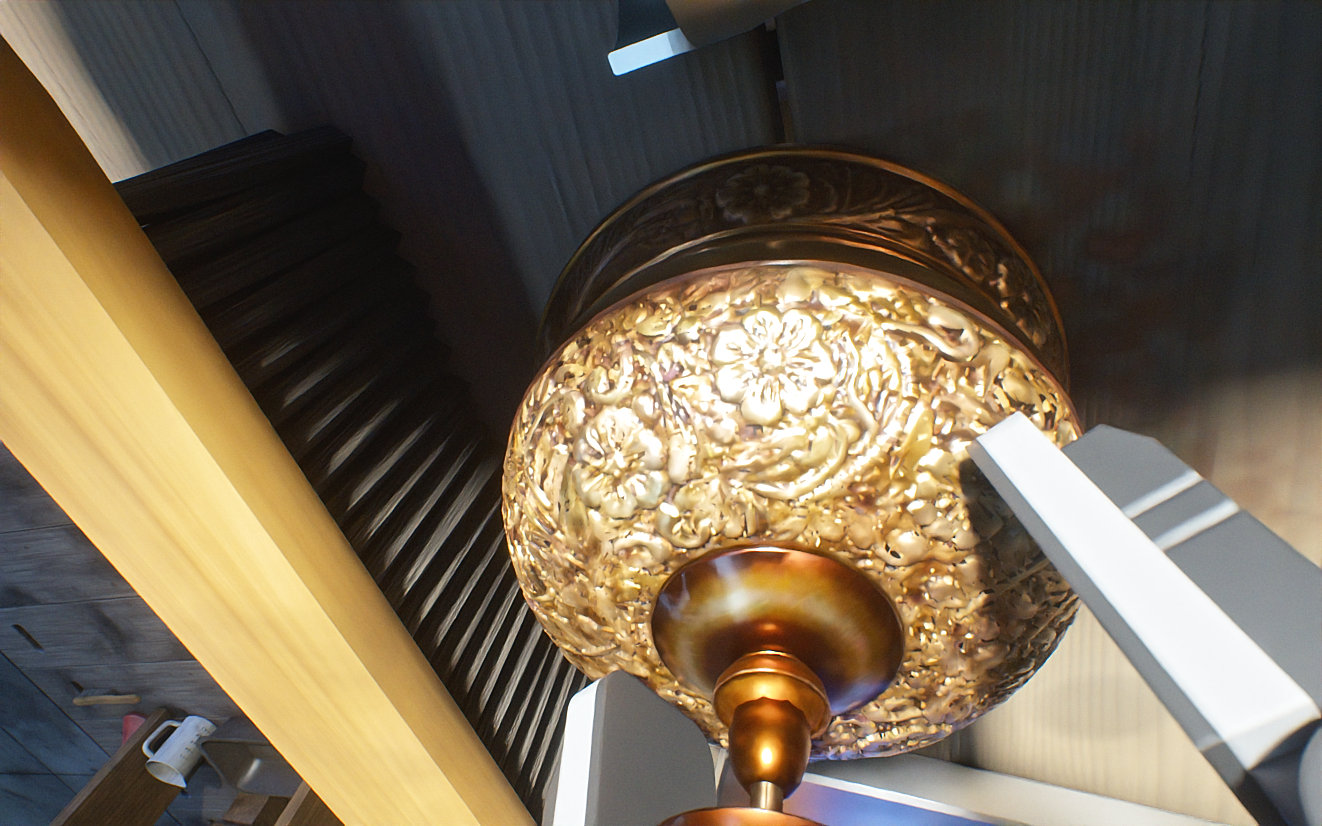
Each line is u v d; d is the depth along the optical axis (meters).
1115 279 0.117
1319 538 0.135
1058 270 0.118
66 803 2.545
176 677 1.934
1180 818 0.182
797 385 0.076
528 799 0.147
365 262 0.128
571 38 0.113
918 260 0.097
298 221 0.117
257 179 0.108
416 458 0.135
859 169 0.107
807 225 0.100
